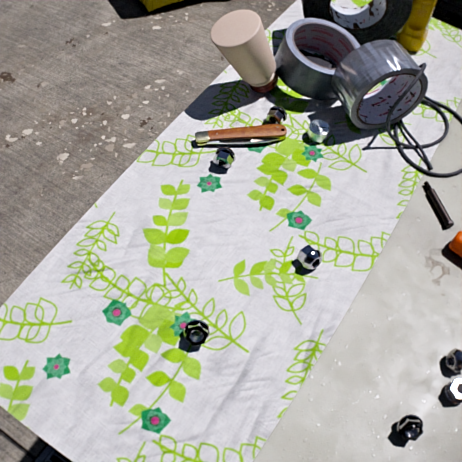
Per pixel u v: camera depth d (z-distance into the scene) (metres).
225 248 0.580
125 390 0.496
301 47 0.725
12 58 1.998
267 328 0.532
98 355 0.514
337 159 0.647
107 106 1.854
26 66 1.971
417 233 0.594
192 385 0.500
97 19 2.123
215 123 0.674
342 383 0.503
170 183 0.624
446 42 0.777
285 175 0.632
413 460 0.462
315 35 0.707
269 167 0.638
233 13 0.627
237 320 0.536
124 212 0.602
